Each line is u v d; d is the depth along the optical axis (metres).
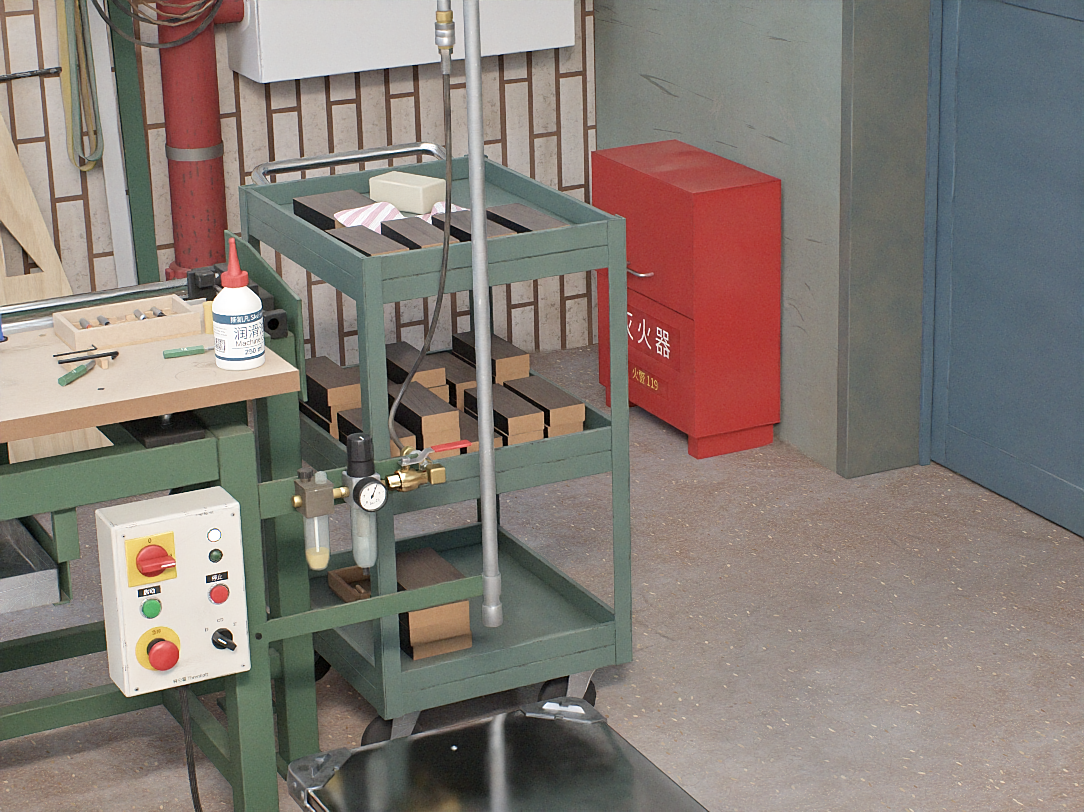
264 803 3.411
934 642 4.253
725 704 4.047
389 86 5.464
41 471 3.136
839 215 4.861
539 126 5.657
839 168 4.833
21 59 5.080
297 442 3.696
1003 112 4.663
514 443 3.784
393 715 3.744
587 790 3.033
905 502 4.872
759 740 3.922
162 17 5.064
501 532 4.256
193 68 5.084
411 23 5.225
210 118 5.134
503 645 3.900
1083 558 4.583
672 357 5.126
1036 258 4.648
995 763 3.829
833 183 4.861
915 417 5.030
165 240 5.328
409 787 3.052
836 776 3.802
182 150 5.136
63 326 3.281
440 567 3.913
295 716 3.825
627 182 5.164
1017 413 4.783
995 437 4.861
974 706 4.017
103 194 5.238
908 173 4.854
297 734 3.836
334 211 3.802
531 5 5.338
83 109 5.167
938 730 3.939
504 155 5.638
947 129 4.822
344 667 3.872
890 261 4.894
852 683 4.109
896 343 4.957
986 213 4.765
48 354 3.249
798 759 3.858
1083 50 4.423
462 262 3.586
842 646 4.247
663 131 5.440
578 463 3.770
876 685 4.099
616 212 5.230
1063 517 4.697
